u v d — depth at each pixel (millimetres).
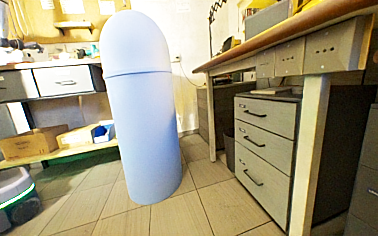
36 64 935
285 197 541
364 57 249
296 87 539
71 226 770
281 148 531
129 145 769
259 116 586
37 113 1422
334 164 554
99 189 1043
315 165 377
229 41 830
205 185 946
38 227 789
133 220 758
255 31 497
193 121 1887
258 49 437
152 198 838
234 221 684
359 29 242
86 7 1349
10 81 929
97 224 761
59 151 1172
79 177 1234
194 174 1075
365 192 379
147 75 706
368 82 656
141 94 709
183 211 773
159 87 757
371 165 362
